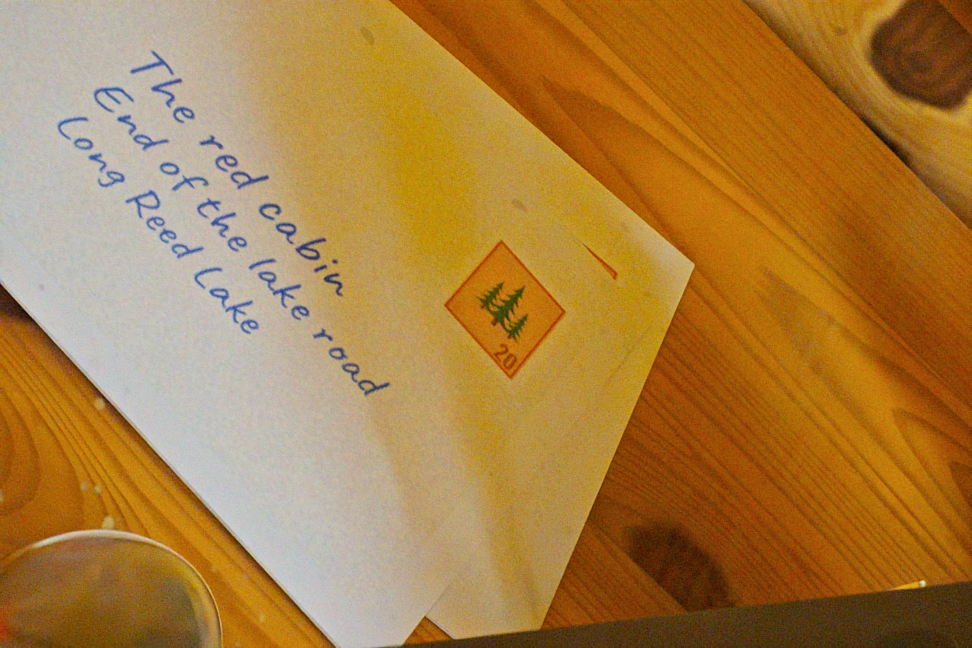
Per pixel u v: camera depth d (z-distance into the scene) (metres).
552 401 0.506
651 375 0.526
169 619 0.255
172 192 0.474
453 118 0.521
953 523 0.559
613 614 0.496
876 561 0.541
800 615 0.208
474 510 0.484
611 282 0.528
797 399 0.547
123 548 0.260
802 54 0.615
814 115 0.586
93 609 0.255
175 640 0.256
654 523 0.511
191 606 0.258
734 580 0.516
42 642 0.256
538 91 0.540
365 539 0.467
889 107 0.614
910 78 0.607
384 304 0.492
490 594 0.479
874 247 0.580
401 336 0.491
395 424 0.482
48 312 0.449
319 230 0.490
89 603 0.255
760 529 0.526
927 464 0.562
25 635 0.257
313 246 0.488
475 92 0.529
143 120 0.477
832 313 0.564
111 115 0.473
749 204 0.563
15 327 0.446
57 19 0.475
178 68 0.486
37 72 0.468
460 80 0.528
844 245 0.575
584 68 0.551
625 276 0.531
